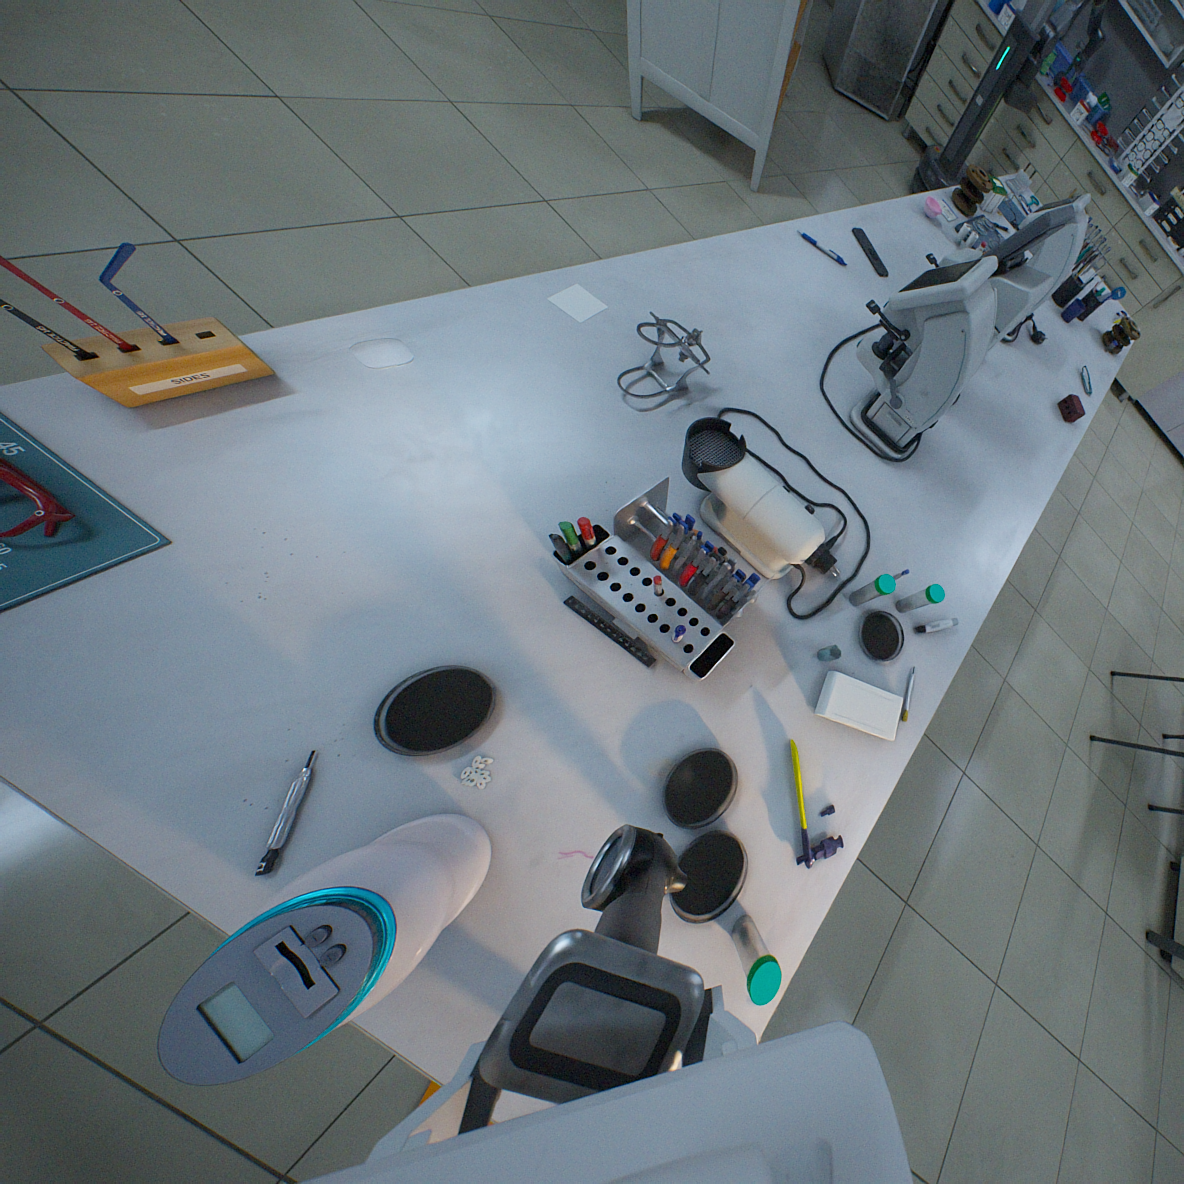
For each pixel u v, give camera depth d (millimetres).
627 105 1885
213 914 332
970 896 1407
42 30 1006
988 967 1355
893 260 1166
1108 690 2146
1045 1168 1234
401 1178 109
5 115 928
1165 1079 1534
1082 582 2366
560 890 430
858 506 800
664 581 510
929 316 646
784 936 511
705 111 1836
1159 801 2046
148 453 395
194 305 972
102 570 361
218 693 369
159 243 980
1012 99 2422
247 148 1127
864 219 1164
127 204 975
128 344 379
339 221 1174
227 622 384
